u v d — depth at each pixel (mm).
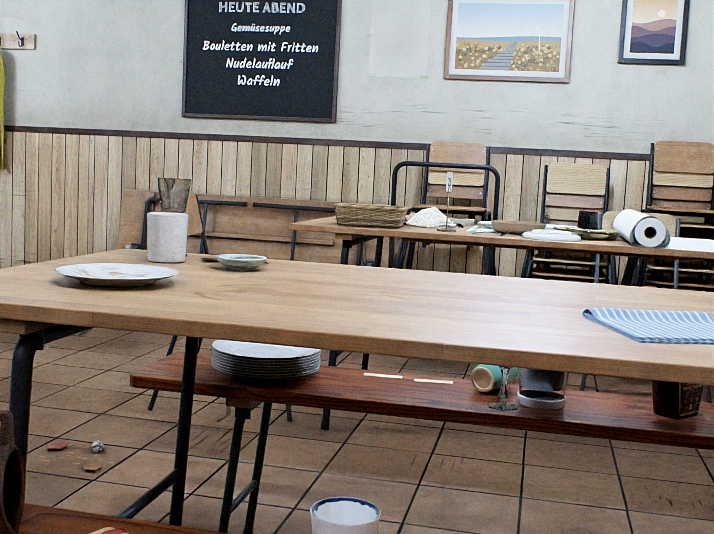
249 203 5364
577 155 4941
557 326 1166
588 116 4912
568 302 1404
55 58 5577
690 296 1566
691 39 4755
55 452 2719
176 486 1845
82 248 5671
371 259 5182
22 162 5702
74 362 3925
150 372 1937
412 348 1019
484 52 4986
